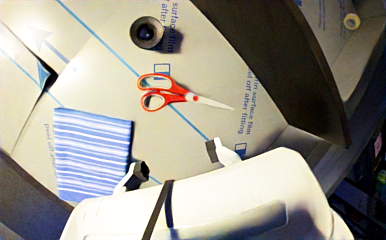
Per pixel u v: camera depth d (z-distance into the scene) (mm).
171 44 294
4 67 206
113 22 261
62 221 273
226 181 100
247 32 236
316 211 61
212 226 80
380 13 296
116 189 137
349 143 224
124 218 98
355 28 345
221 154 138
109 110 300
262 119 377
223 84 335
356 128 247
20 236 169
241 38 265
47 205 272
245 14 203
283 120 393
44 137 279
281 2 139
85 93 281
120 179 324
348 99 288
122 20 264
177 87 306
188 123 340
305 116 290
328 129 246
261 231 68
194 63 312
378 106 232
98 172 312
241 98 351
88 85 279
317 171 260
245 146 385
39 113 266
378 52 265
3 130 241
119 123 296
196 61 312
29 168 283
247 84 347
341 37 380
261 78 328
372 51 285
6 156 256
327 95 191
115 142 306
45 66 244
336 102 187
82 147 293
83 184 310
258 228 70
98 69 277
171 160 353
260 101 364
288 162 93
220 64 323
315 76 187
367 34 324
